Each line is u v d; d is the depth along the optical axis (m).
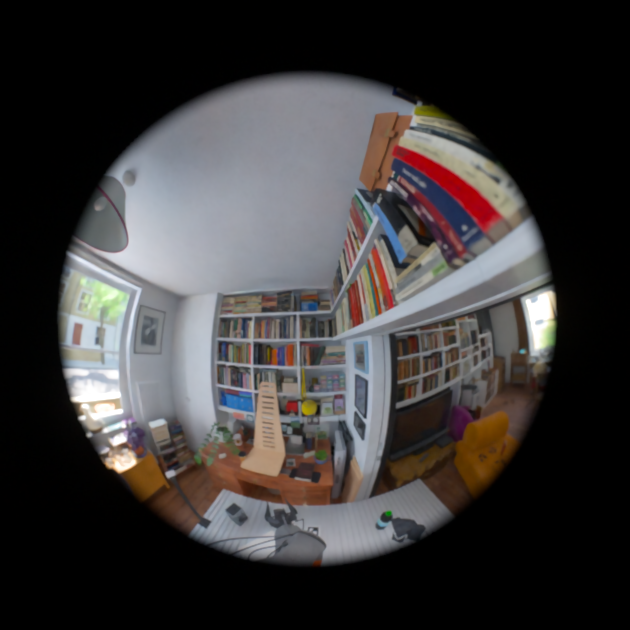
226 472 0.524
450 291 0.125
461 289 0.103
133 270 0.562
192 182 0.245
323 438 1.126
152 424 0.465
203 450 0.593
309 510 0.213
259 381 1.309
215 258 0.869
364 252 0.474
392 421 0.640
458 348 1.263
